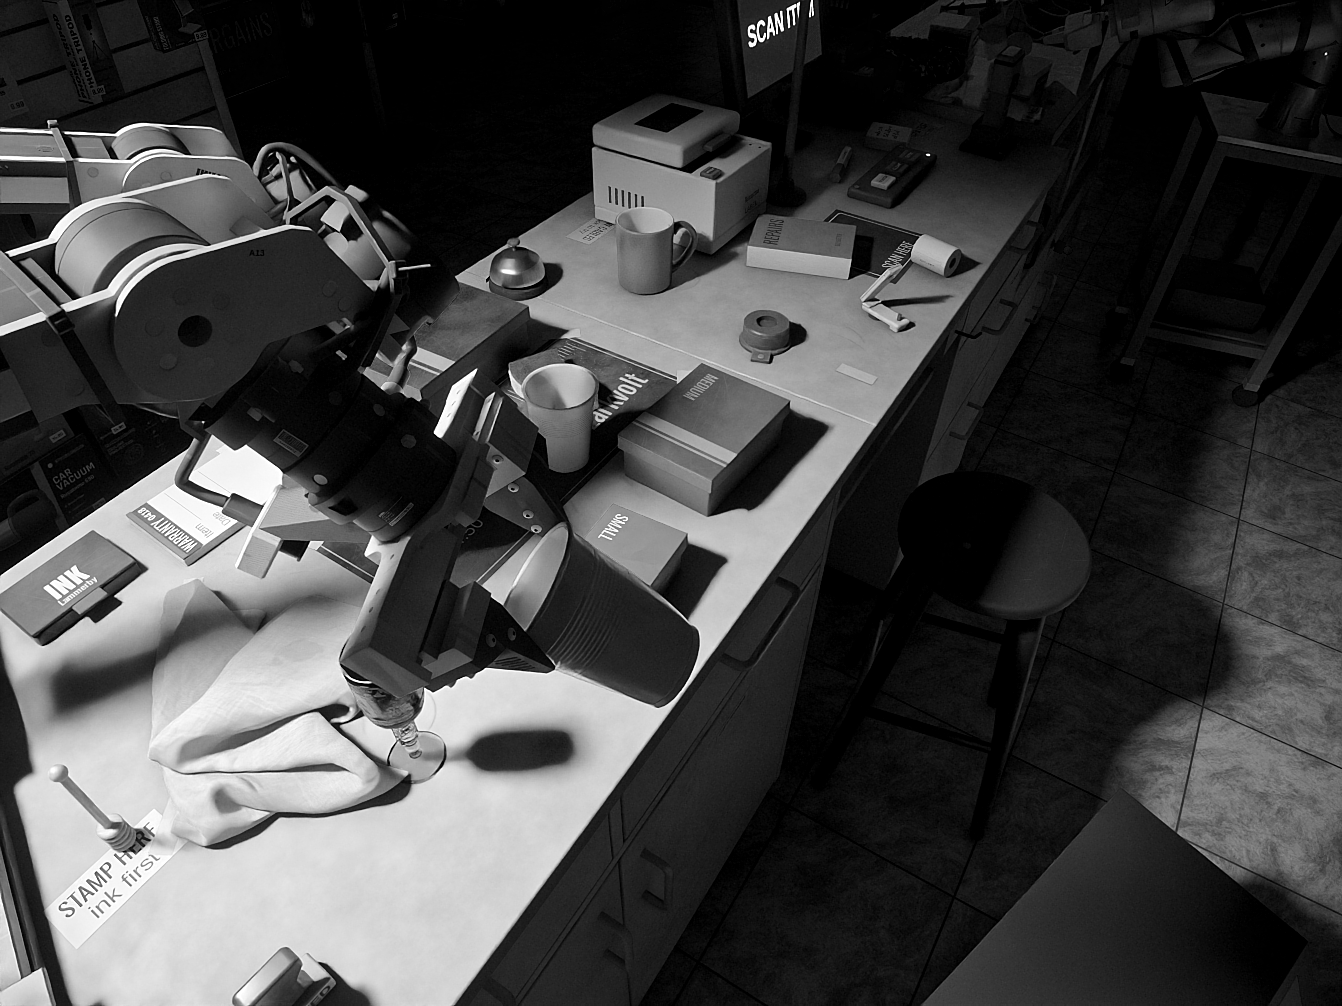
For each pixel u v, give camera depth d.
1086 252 3.221
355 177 3.546
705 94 4.301
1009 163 1.557
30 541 1.883
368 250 0.352
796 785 1.660
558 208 3.362
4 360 0.253
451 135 3.872
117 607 0.789
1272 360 2.422
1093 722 1.768
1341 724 1.766
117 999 0.552
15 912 0.563
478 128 3.934
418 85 4.340
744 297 1.197
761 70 1.391
